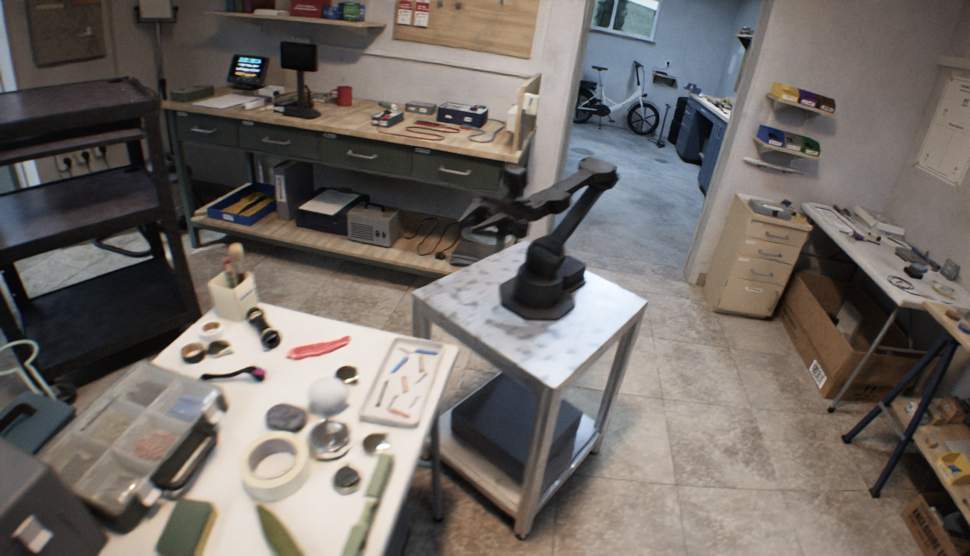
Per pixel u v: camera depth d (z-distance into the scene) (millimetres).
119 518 421
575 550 1244
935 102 2304
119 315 1340
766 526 1412
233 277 874
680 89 6959
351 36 2262
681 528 1371
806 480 1622
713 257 2821
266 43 2258
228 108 1804
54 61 1505
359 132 1821
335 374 807
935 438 1467
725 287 2548
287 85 2375
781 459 1711
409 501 1272
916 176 2417
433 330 2043
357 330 950
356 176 2638
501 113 2469
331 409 725
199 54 2264
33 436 528
